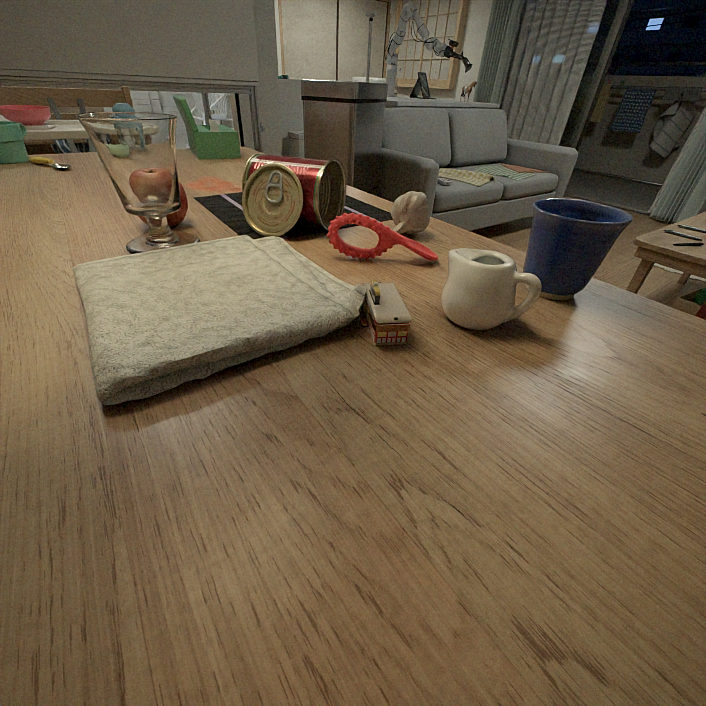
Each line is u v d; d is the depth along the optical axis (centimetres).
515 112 399.2
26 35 143.6
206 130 90.9
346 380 25.6
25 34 143.3
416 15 310.0
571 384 26.3
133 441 20.6
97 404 22.8
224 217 54.0
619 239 275.4
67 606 14.2
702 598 15.3
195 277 34.1
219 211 56.3
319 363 27.1
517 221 302.3
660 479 20.1
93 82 162.3
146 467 19.3
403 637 13.8
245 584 15.0
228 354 25.3
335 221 40.6
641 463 20.9
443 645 13.7
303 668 13.0
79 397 23.2
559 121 363.7
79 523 16.8
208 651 13.2
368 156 196.2
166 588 14.8
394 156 208.0
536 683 12.9
